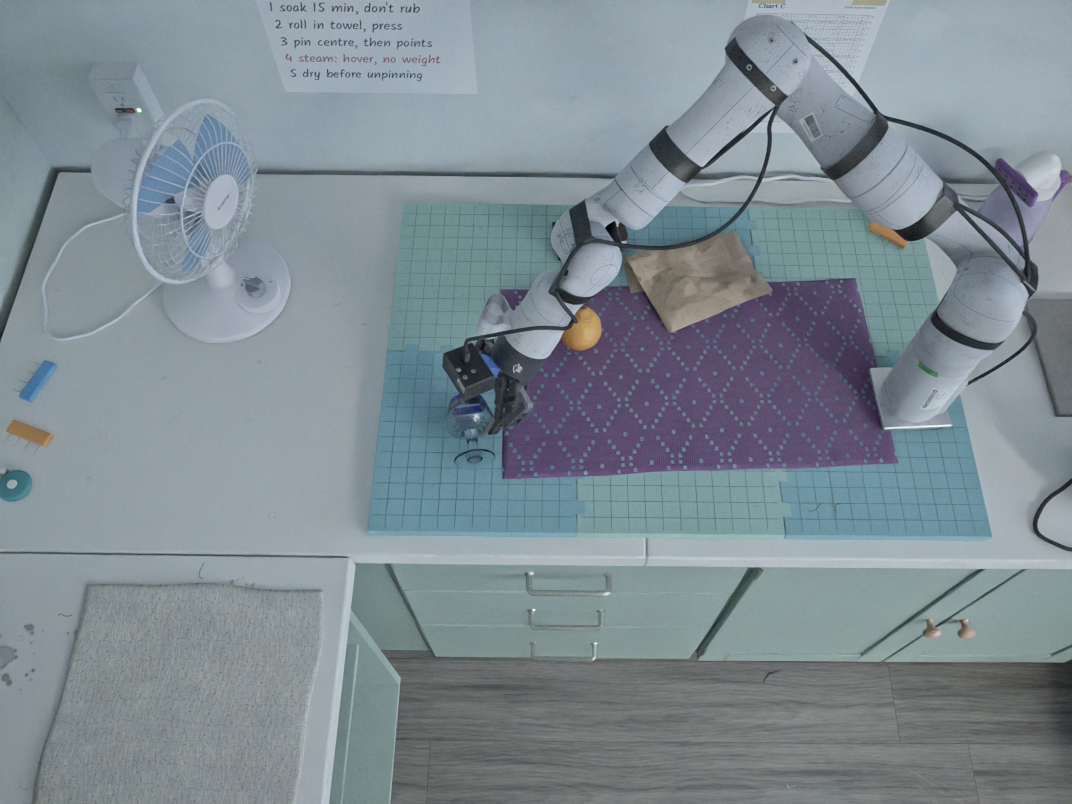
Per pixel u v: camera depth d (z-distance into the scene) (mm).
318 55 1447
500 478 1365
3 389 1448
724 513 1343
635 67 1467
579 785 2012
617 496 1354
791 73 1021
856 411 1422
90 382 1456
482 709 2086
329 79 1491
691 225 1595
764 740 2061
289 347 1490
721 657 2015
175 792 1170
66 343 1489
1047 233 1620
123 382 1456
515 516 1337
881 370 1444
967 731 2074
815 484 1366
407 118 1570
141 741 1198
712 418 1417
